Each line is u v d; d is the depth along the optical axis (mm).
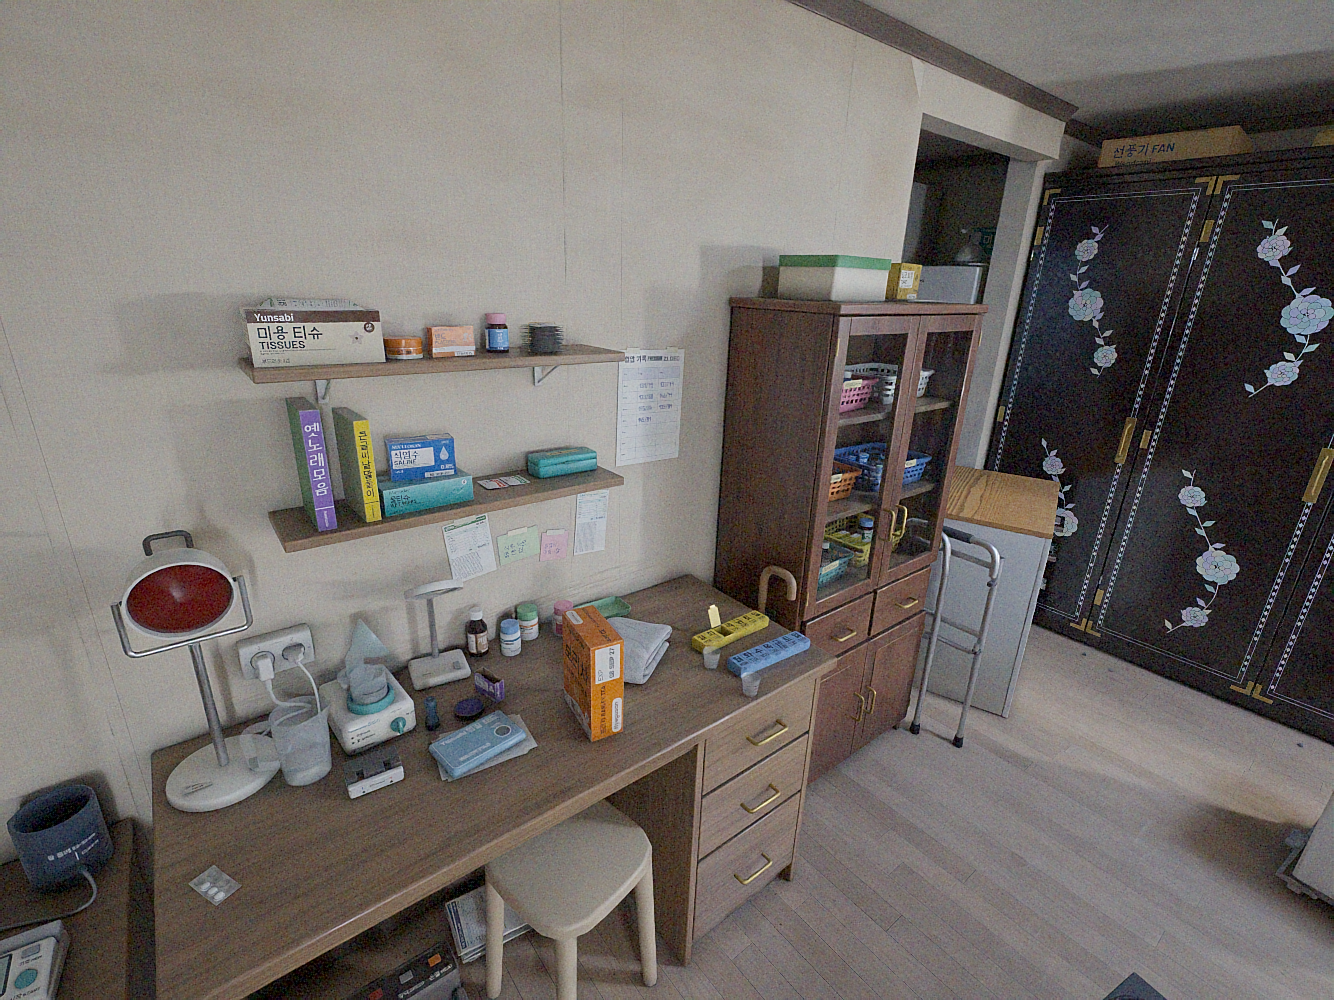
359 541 1276
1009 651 2387
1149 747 2328
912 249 3663
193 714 1175
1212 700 2613
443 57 1128
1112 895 1750
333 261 1111
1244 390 2355
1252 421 2354
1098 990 1510
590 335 1474
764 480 1734
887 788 2096
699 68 1456
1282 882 1806
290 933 842
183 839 974
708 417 1786
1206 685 2658
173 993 768
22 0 814
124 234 935
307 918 862
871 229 2000
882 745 2292
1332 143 2215
